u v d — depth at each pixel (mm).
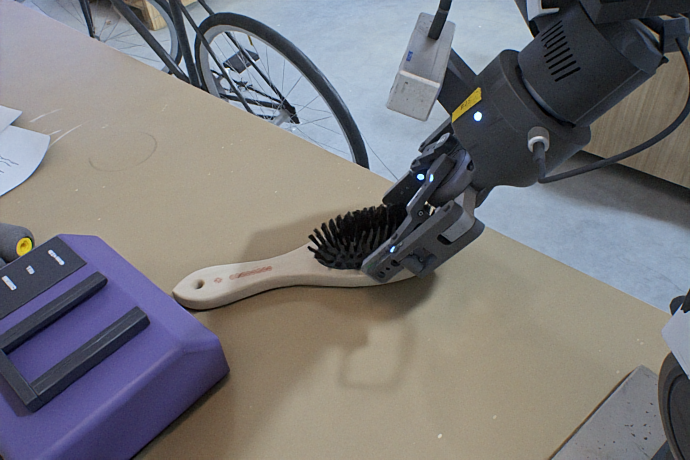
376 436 349
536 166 337
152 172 571
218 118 634
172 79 711
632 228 1683
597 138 1786
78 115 666
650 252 1609
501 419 350
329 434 353
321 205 511
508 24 2723
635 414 335
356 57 2615
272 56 2697
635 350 377
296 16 3009
